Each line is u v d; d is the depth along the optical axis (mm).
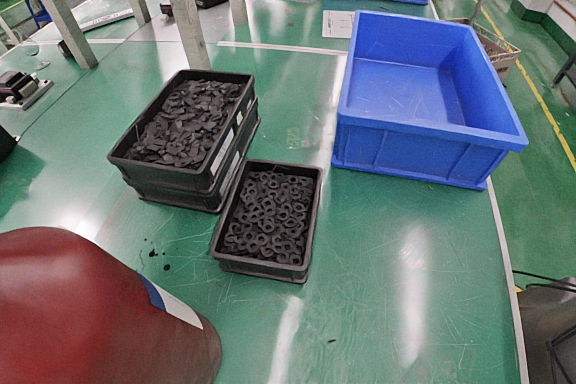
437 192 432
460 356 293
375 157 429
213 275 354
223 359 295
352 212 411
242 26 799
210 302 333
